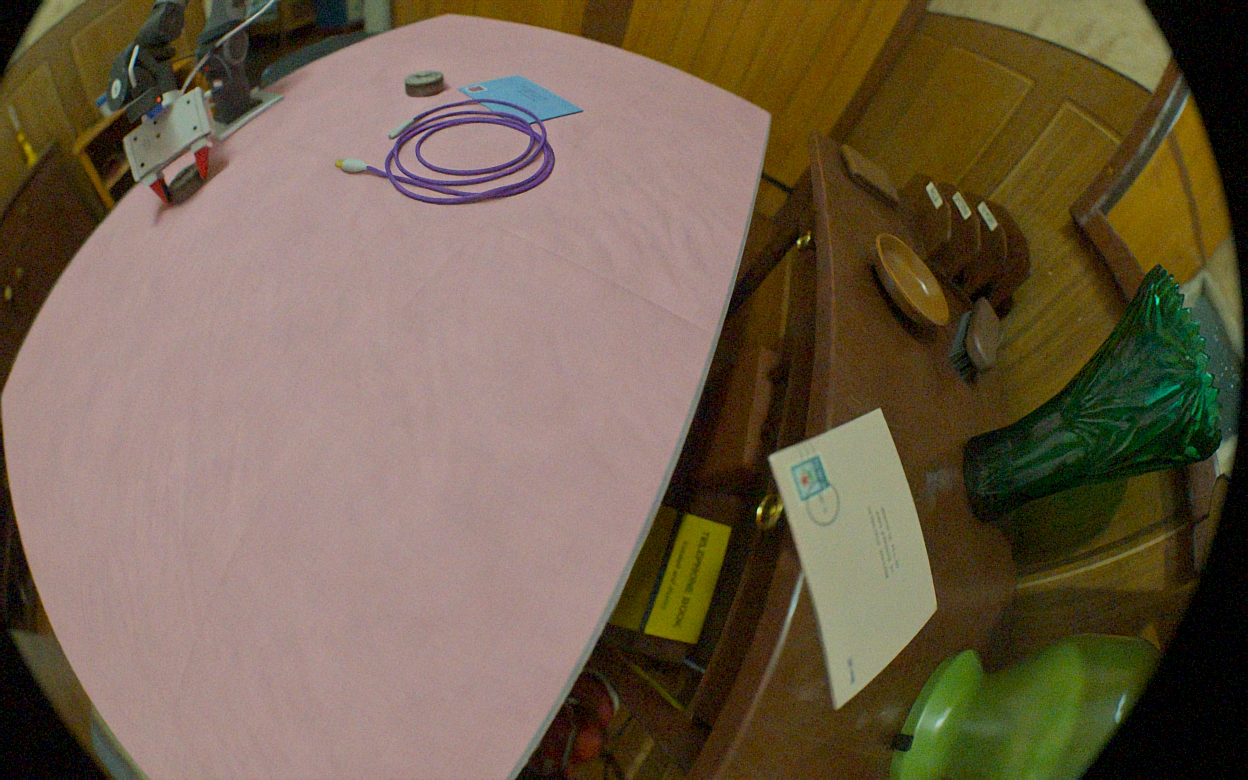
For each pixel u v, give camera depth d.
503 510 0.207
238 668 0.100
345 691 0.123
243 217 0.268
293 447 0.190
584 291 0.299
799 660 0.124
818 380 0.231
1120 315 0.105
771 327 1.277
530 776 0.465
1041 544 0.146
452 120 0.391
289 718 0.096
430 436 0.219
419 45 0.549
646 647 0.578
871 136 0.948
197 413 0.175
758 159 0.504
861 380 0.220
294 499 0.175
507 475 0.218
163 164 0.215
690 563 0.652
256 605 0.131
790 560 0.163
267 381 0.205
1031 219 0.271
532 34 0.654
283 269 0.251
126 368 0.159
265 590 0.139
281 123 0.358
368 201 0.305
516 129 0.404
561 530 0.208
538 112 0.433
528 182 0.349
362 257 0.273
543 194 0.350
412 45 0.547
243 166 0.304
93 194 0.406
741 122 0.576
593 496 0.222
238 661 0.103
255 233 0.262
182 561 0.120
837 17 0.818
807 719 0.105
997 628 0.128
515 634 0.170
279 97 0.381
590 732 0.478
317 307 0.242
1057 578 0.104
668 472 0.239
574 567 0.198
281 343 0.221
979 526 0.178
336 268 0.263
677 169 0.426
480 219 0.317
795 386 0.348
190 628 0.097
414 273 0.275
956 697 0.082
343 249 0.273
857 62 0.918
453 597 0.174
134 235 0.217
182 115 0.202
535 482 0.219
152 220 0.235
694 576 0.639
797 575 0.150
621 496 0.225
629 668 0.324
